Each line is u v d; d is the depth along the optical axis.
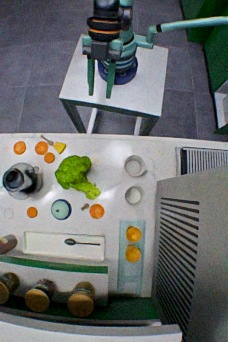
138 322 0.457
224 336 0.173
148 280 0.627
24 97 1.635
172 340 0.222
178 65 1.710
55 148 0.662
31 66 1.681
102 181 0.671
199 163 0.626
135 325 0.451
